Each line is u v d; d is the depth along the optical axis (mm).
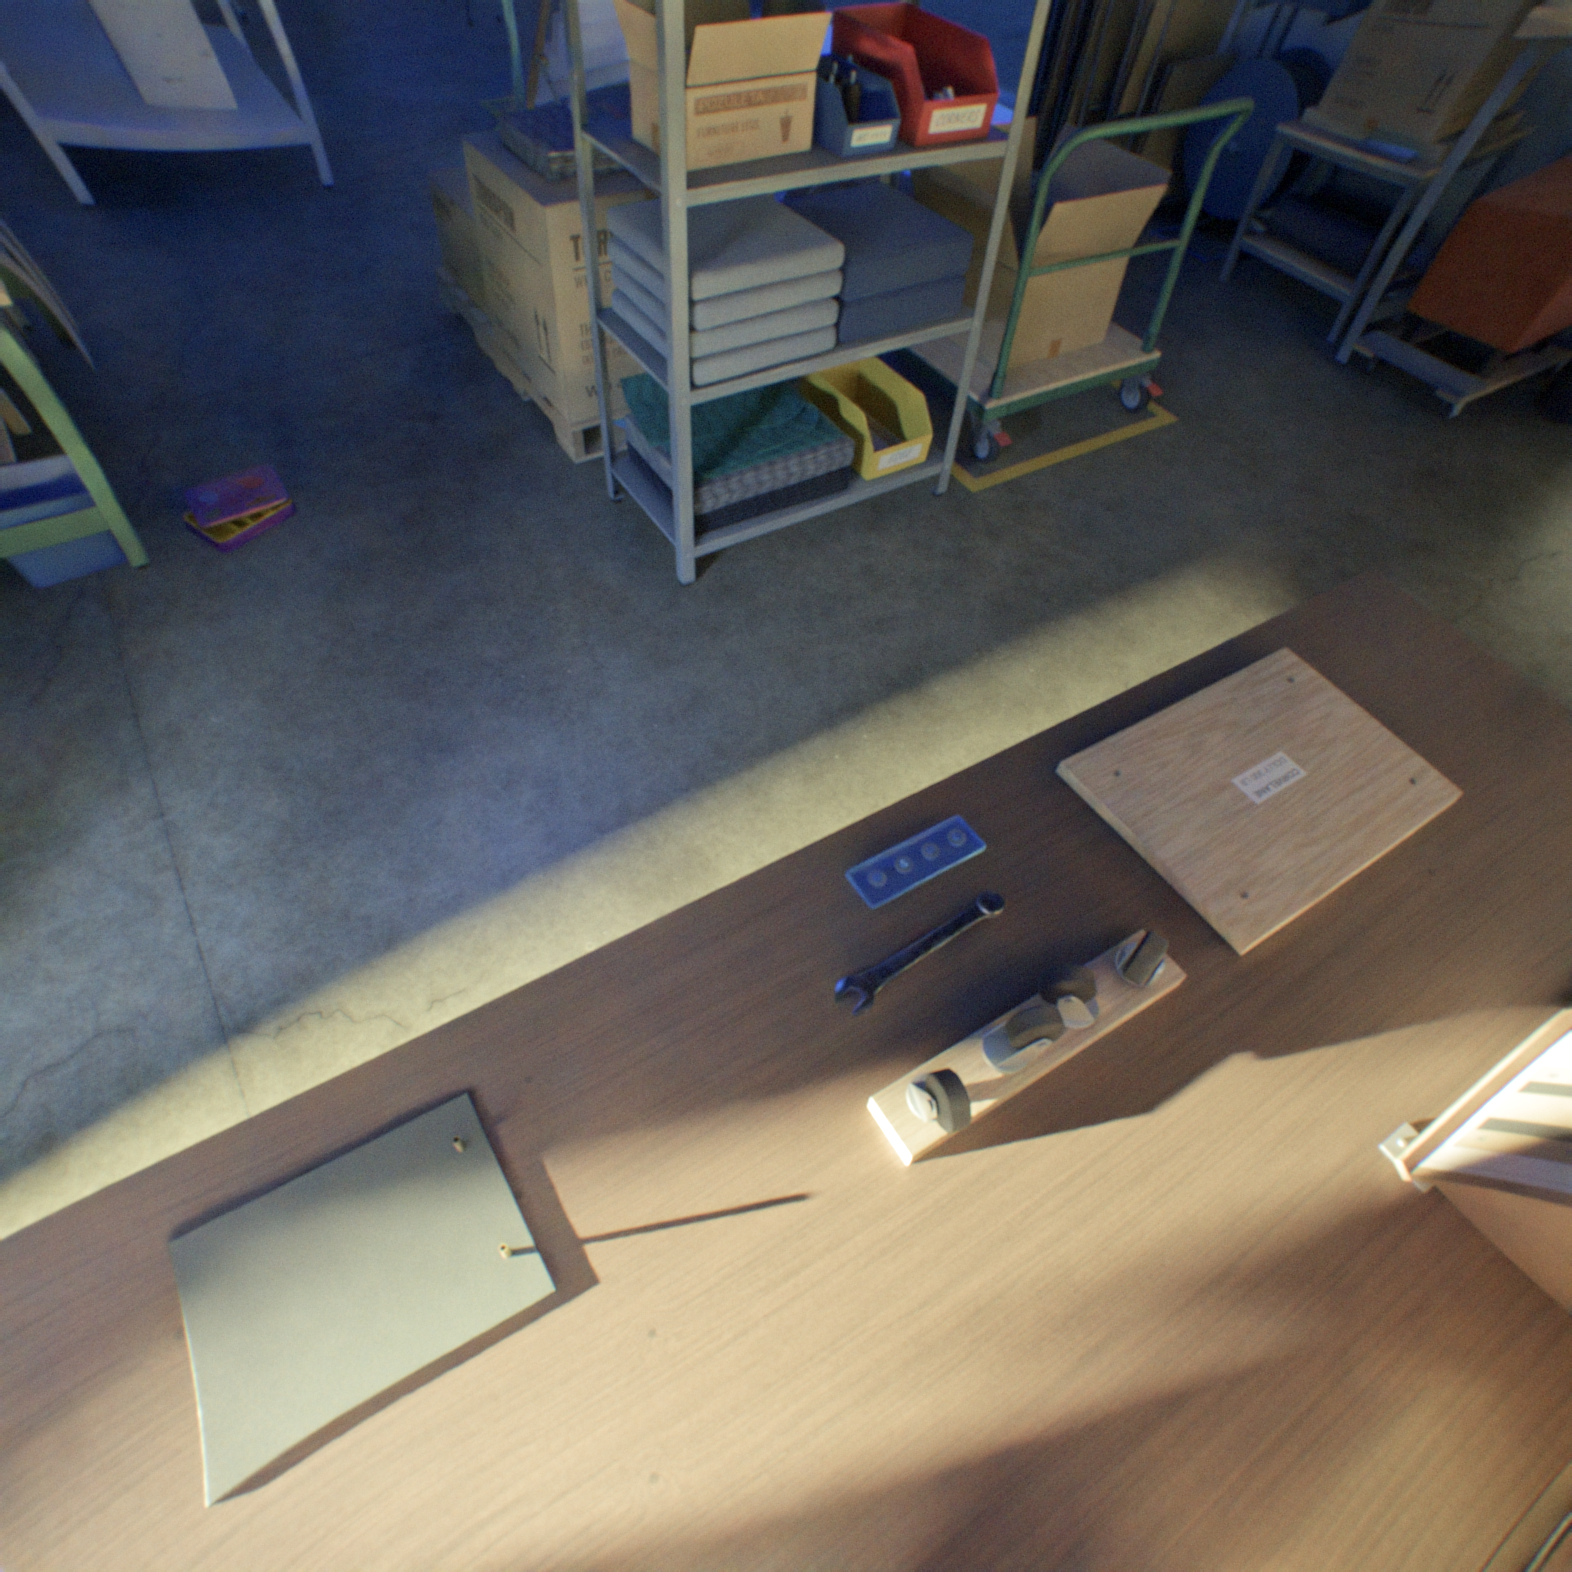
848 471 2672
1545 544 2973
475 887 1982
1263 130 3879
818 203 2392
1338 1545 687
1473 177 3745
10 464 2401
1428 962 990
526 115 2578
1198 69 4001
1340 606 1347
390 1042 1767
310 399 3084
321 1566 646
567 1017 903
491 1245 773
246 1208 777
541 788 2151
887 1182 826
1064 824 1078
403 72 5197
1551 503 3121
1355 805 1091
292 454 2889
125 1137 1626
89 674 2291
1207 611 2658
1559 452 3322
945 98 2108
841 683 2410
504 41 5660
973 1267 787
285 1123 827
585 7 4267
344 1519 659
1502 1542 704
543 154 2418
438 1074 863
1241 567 2792
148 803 2066
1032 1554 666
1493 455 3296
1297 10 3892
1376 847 1055
